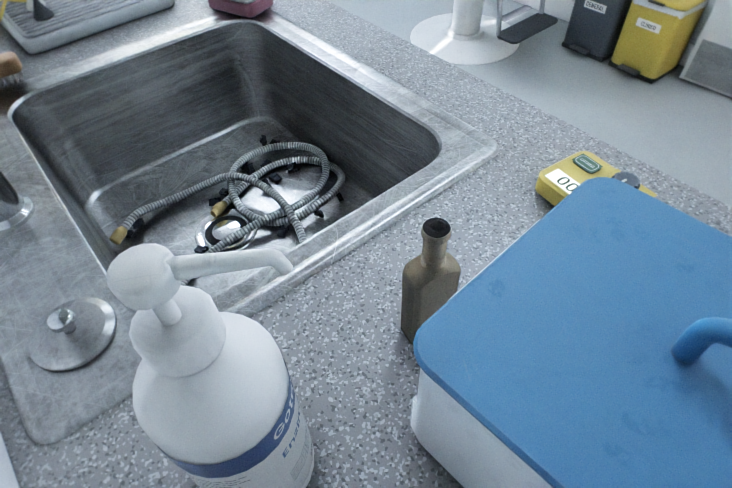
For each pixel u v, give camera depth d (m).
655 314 0.258
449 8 2.829
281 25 0.751
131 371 0.376
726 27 2.028
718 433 0.217
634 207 0.310
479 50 2.461
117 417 0.355
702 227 0.297
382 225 0.468
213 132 0.853
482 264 0.438
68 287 0.432
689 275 0.274
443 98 0.612
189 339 0.184
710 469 0.207
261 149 0.799
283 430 0.243
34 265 0.449
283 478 0.272
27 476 0.330
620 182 0.325
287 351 0.387
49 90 0.659
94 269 0.444
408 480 0.322
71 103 0.684
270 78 0.819
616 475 0.207
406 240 0.459
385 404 0.356
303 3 0.806
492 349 0.248
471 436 0.256
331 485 0.321
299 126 0.819
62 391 0.367
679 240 0.291
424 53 0.687
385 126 0.633
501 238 0.457
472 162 0.524
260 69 0.820
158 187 0.774
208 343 0.190
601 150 0.537
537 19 2.307
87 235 0.517
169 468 0.331
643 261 0.281
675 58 2.238
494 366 0.241
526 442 0.217
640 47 2.204
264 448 0.233
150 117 0.767
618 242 0.291
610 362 0.241
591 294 0.268
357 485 0.321
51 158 0.686
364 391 0.363
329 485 0.321
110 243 0.697
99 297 0.423
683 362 0.239
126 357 0.385
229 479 0.237
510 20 2.709
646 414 0.224
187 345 0.183
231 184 0.738
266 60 0.799
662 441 0.216
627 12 2.253
